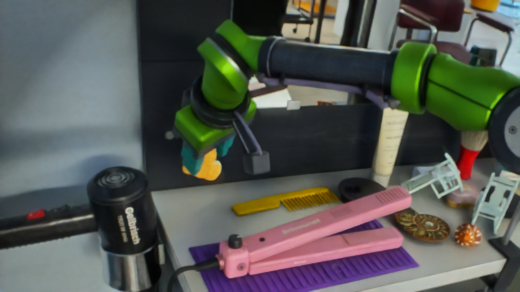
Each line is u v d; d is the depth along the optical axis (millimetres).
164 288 916
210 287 680
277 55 466
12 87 658
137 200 683
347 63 440
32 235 668
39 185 771
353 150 973
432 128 1024
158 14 658
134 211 688
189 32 693
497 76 388
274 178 929
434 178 920
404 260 792
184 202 827
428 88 412
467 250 850
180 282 717
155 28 669
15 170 737
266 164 581
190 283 684
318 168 966
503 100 382
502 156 393
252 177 913
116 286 770
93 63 688
